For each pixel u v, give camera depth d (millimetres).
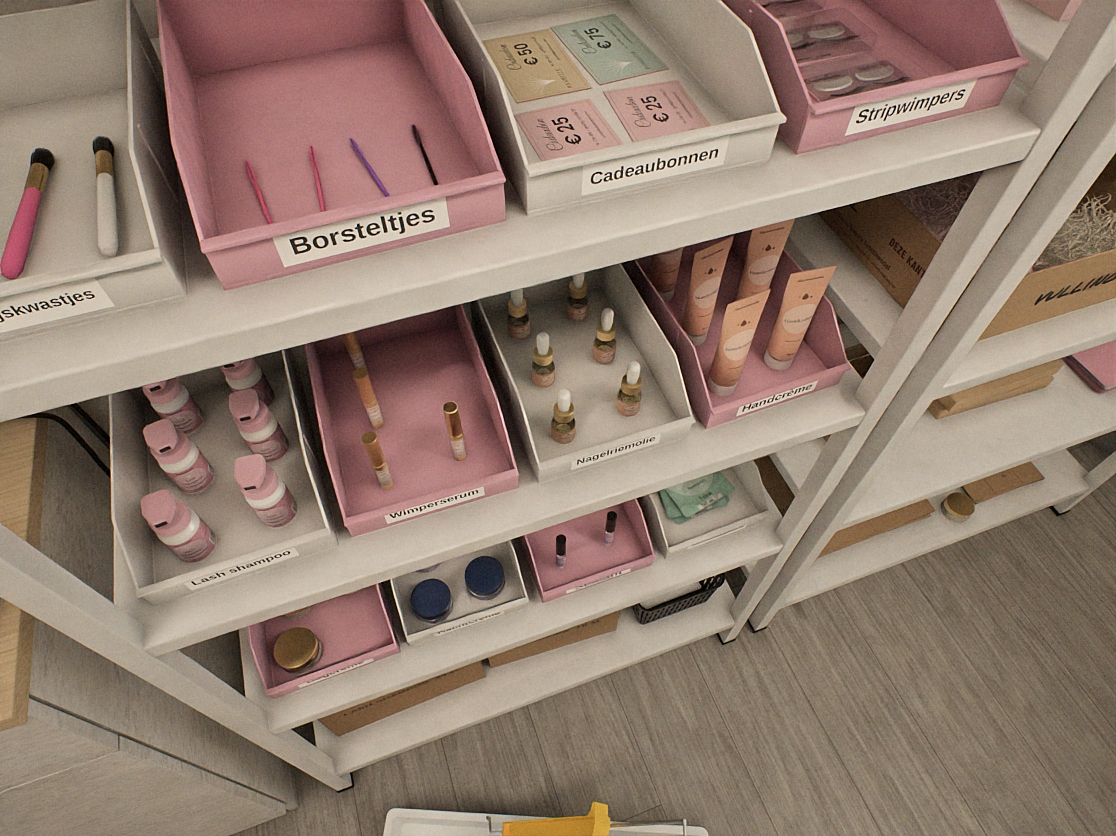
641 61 601
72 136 541
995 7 543
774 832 1374
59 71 555
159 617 711
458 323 930
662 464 815
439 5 589
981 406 1331
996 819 1386
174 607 717
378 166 517
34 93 561
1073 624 1612
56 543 806
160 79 557
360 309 450
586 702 1516
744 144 503
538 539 1170
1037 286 861
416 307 465
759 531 1182
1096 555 1711
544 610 1103
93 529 902
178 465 745
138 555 710
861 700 1517
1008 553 1715
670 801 1406
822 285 799
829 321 858
